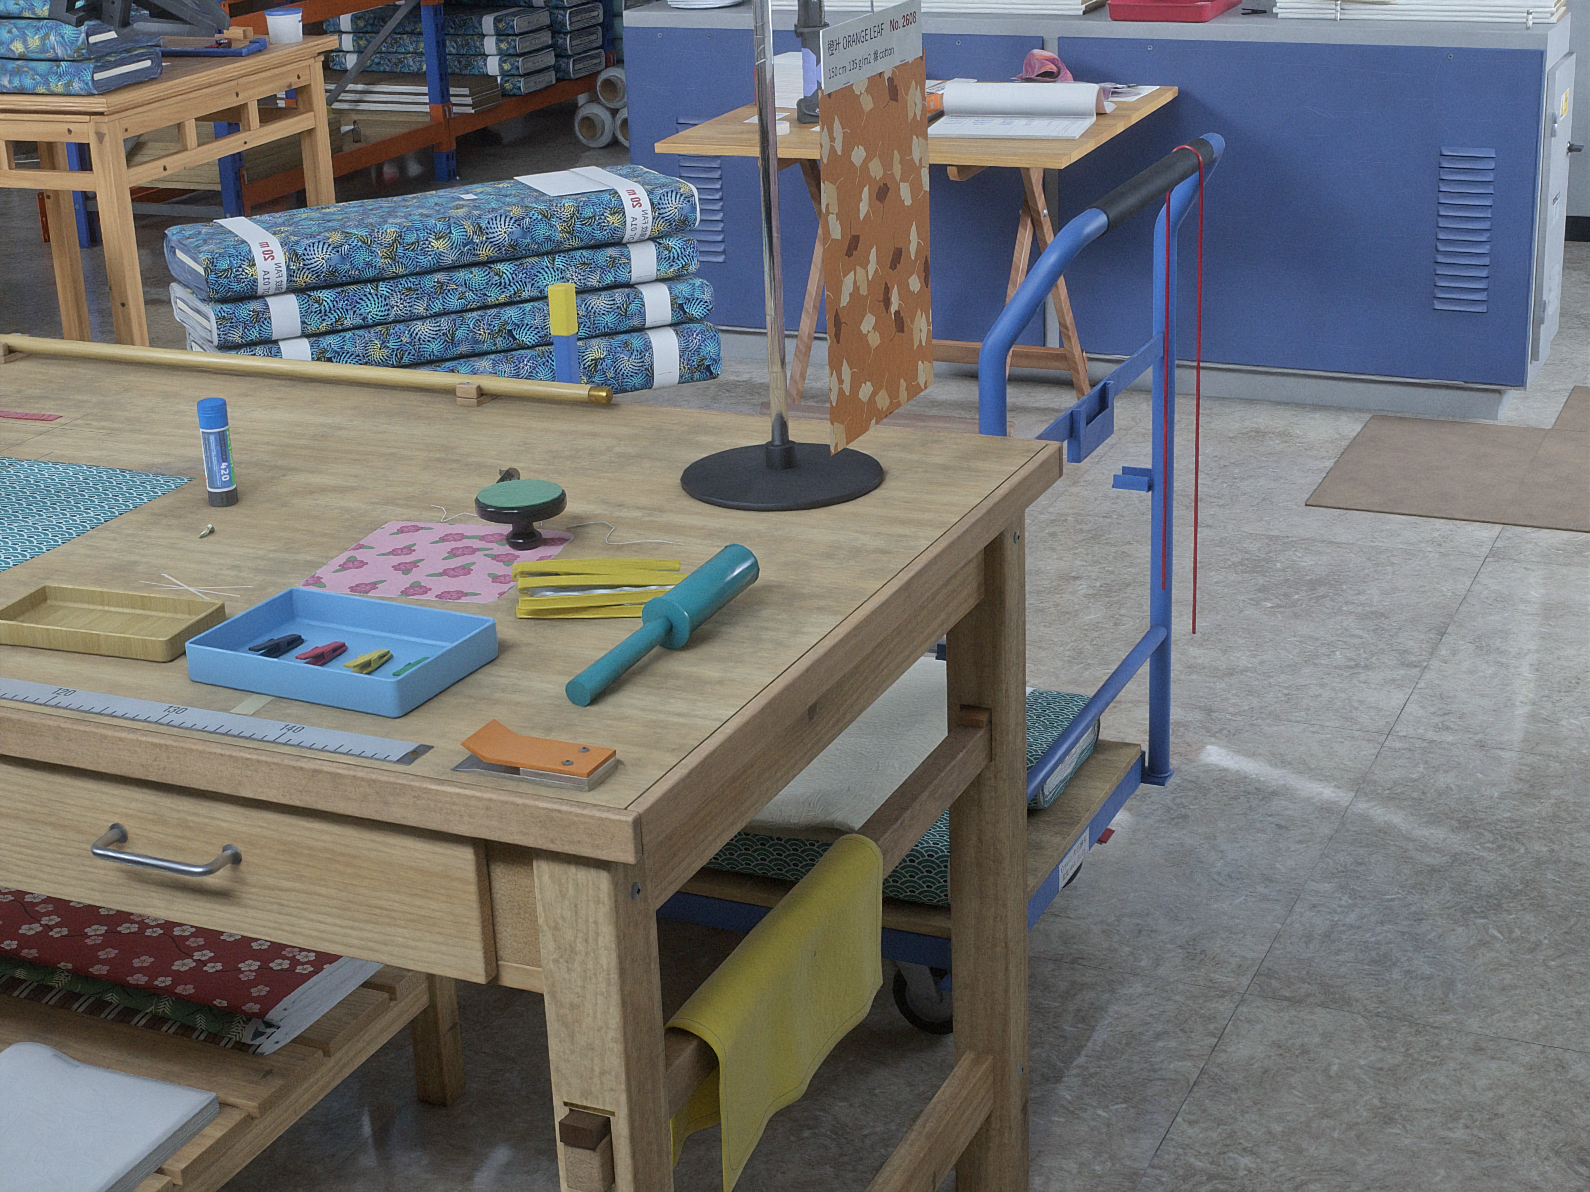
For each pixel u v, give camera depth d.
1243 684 3.817
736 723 1.725
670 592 1.855
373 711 1.760
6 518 2.215
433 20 7.666
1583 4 6.282
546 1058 2.866
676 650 1.857
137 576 2.058
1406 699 3.738
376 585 2.014
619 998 1.670
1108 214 2.478
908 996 2.878
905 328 2.191
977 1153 2.521
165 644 1.867
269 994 2.560
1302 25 4.904
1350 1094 2.728
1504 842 3.283
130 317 4.803
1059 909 3.158
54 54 4.619
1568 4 6.297
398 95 7.975
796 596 1.954
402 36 8.263
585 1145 1.698
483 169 8.028
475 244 3.585
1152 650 3.077
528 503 2.044
